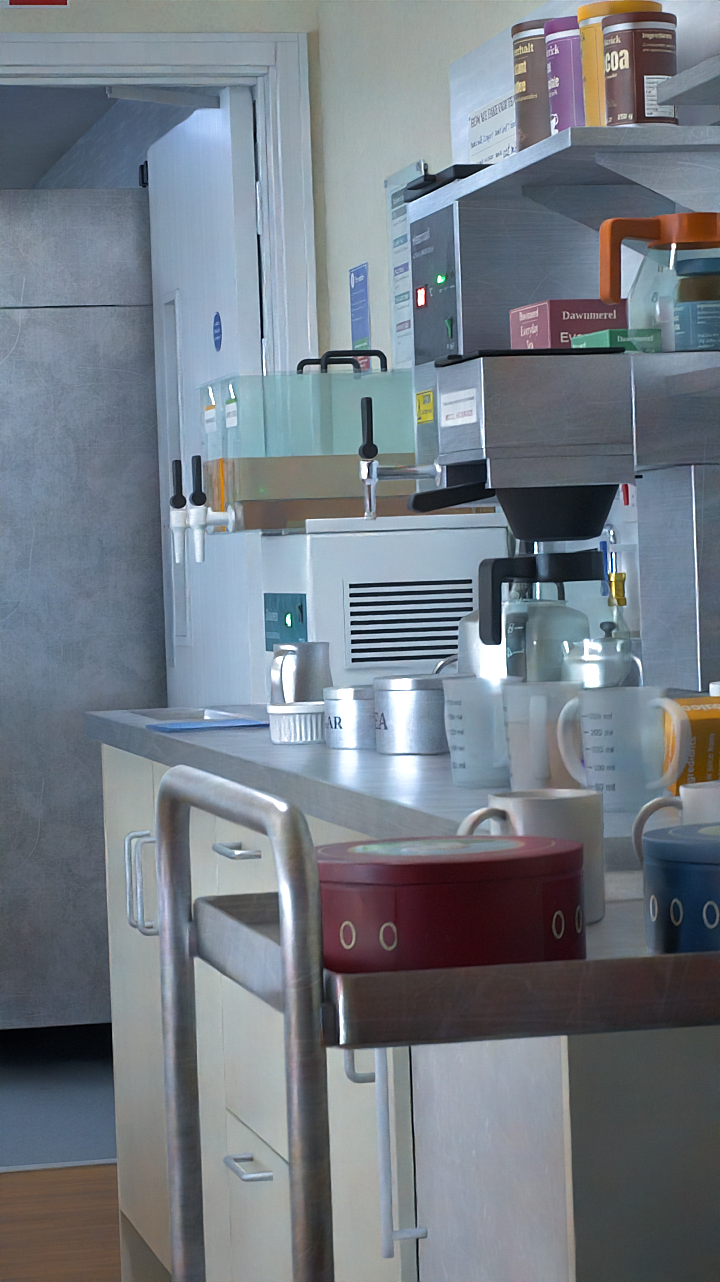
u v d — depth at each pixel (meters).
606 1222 2.546
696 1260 2.563
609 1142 2.546
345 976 1.901
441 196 4.393
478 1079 2.856
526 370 3.389
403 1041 1.905
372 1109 3.240
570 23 3.943
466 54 5.065
